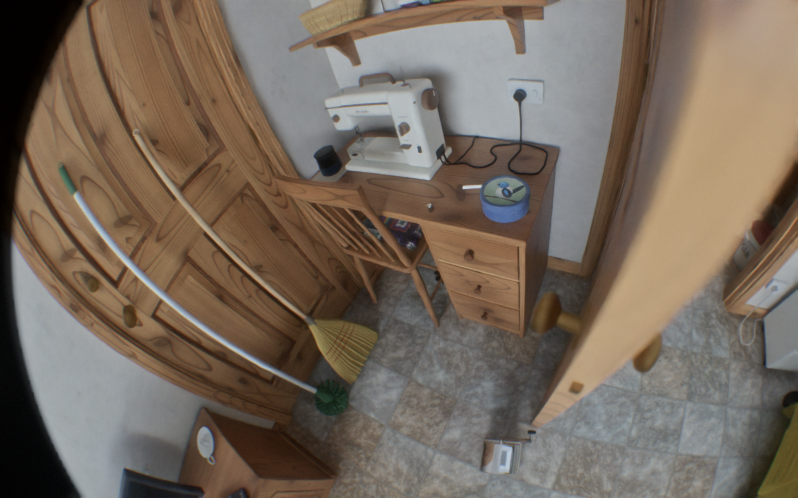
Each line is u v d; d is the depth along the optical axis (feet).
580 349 0.666
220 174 2.238
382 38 2.695
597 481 2.884
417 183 2.975
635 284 0.390
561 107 2.780
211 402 2.282
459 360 4.224
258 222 2.908
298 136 3.135
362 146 3.170
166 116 1.386
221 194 2.314
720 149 0.193
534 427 3.353
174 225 1.803
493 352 4.252
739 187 0.205
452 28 2.419
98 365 0.753
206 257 2.261
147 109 1.137
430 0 1.854
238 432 2.301
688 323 4.057
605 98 2.502
